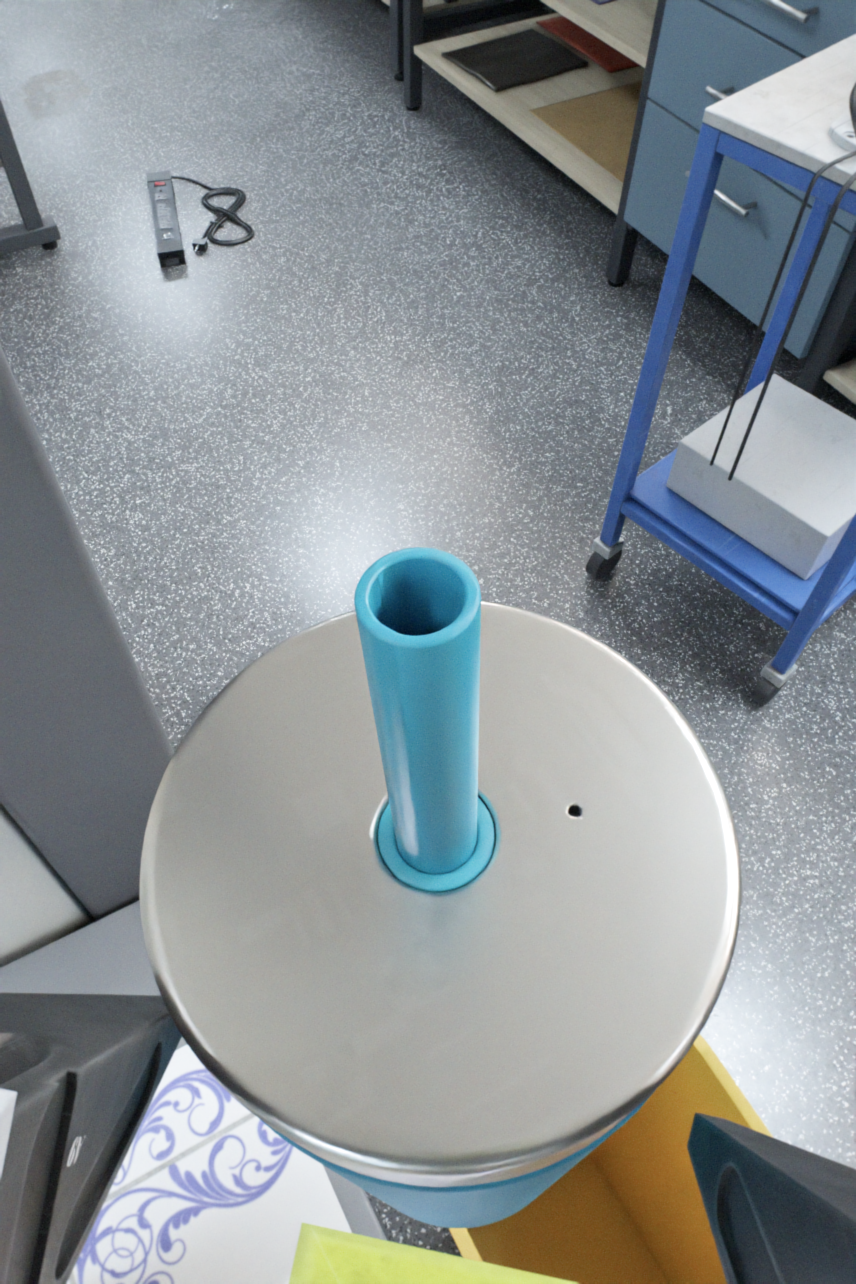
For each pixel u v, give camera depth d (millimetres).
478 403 1969
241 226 2367
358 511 1783
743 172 1712
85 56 2942
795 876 1358
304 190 2472
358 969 105
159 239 2262
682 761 117
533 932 106
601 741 119
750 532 1433
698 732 1500
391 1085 98
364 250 2306
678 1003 101
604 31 1949
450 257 2290
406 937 106
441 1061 99
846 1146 1154
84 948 405
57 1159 79
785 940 1303
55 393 1981
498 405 1966
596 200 2450
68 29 3060
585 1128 95
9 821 341
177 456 1869
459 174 2524
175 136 2640
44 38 3019
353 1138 95
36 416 1938
